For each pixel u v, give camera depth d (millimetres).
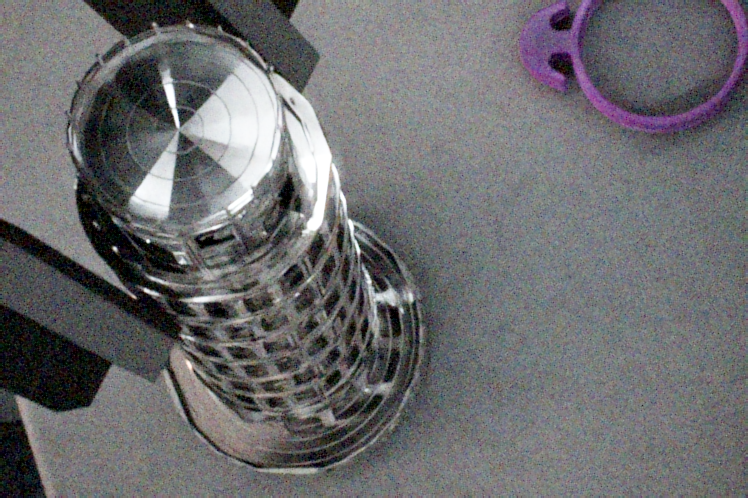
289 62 187
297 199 176
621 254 252
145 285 174
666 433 245
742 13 251
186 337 194
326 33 269
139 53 167
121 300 174
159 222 158
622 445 246
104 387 263
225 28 175
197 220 161
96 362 181
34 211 272
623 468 245
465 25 265
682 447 244
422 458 251
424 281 257
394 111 264
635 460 245
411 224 259
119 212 159
